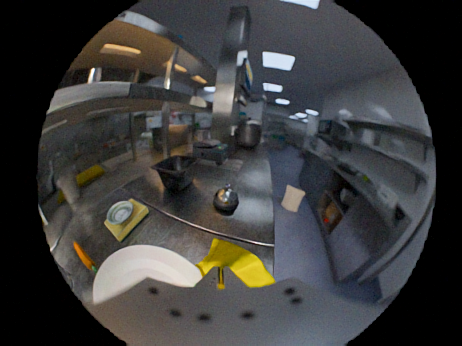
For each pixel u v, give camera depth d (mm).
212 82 910
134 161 621
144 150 852
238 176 586
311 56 836
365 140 775
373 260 289
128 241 175
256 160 868
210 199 397
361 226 532
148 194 360
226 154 745
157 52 255
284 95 3435
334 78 1104
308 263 861
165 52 282
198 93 4374
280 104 5087
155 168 346
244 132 1189
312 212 1667
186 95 512
